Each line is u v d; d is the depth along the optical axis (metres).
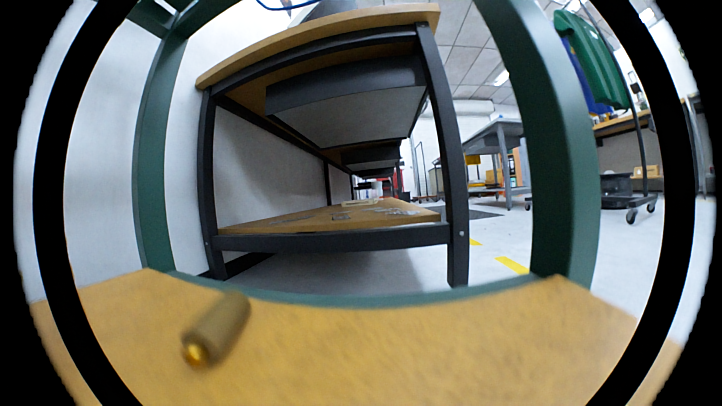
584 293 0.054
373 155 1.354
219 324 0.058
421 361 0.056
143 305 0.071
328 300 0.143
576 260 0.080
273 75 0.444
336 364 0.059
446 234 0.322
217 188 0.497
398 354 0.063
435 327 0.076
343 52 0.403
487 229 0.814
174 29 0.144
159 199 0.185
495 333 0.060
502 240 0.607
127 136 0.192
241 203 0.613
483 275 0.387
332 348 0.069
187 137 0.373
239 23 0.489
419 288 0.395
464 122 4.052
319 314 0.099
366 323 0.088
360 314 0.097
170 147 0.319
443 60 2.469
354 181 3.049
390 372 0.053
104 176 0.144
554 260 0.098
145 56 0.178
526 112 0.116
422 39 0.300
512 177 2.495
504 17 0.093
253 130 0.696
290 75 0.465
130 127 0.196
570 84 0.074
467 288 0.130
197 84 0.361
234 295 0.083
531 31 0.076
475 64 2.462
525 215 0.954
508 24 0.093
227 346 0.056
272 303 0.110
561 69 0.074
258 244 0.380
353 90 0.402
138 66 0.170
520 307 0.070
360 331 0.081
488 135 1.586
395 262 0.590
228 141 0.548
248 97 0.521
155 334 0.050
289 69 0.436
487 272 0.397
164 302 0.085
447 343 0.063
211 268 0.403
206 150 0.404
